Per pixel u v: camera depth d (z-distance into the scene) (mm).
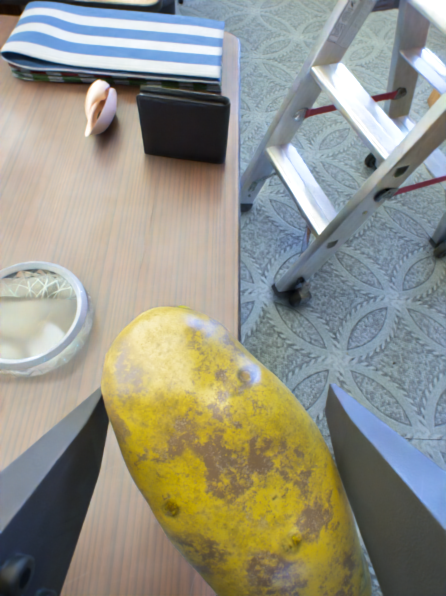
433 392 1140
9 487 66
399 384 1145
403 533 69
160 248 440
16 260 421
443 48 2046
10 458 328
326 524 83
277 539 79
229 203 478
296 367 1152
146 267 426
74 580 291
